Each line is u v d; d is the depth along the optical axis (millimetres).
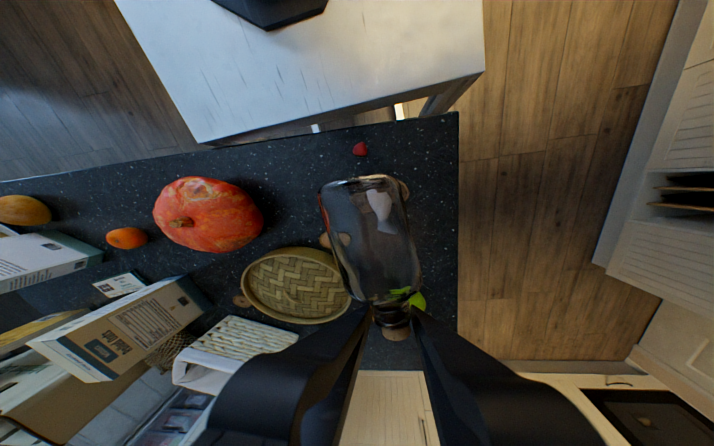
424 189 349
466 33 249
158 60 291
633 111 963
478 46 253
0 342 475
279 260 398
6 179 1454
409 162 332
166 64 293
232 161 359
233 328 497
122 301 389
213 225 309
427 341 74
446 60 262
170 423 1761
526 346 1703
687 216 964
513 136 1052
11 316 2224
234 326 503
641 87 923
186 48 282
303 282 395
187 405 1820
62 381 442
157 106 1148
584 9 834
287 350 63
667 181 931
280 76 286
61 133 1268
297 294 404
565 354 1702
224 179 375
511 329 1635
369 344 540
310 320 464
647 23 835
